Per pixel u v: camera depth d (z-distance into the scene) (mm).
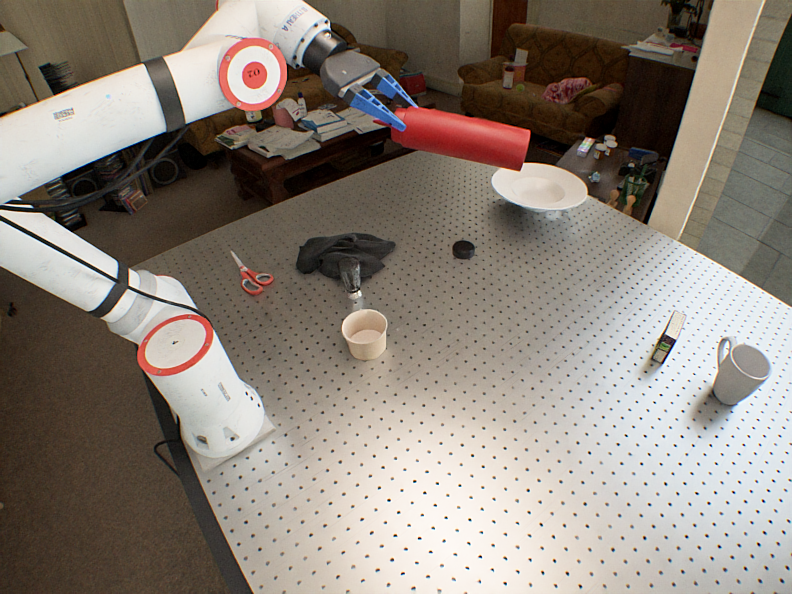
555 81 3202
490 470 644
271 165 2196
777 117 4062
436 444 683
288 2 471
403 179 1355
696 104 970
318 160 2437
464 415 720
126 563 1146
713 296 897
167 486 1355
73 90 334
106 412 1585
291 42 483
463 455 666
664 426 671
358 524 591
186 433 651
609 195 1537
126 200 2741
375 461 666
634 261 1007
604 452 649
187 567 1152
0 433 1490
